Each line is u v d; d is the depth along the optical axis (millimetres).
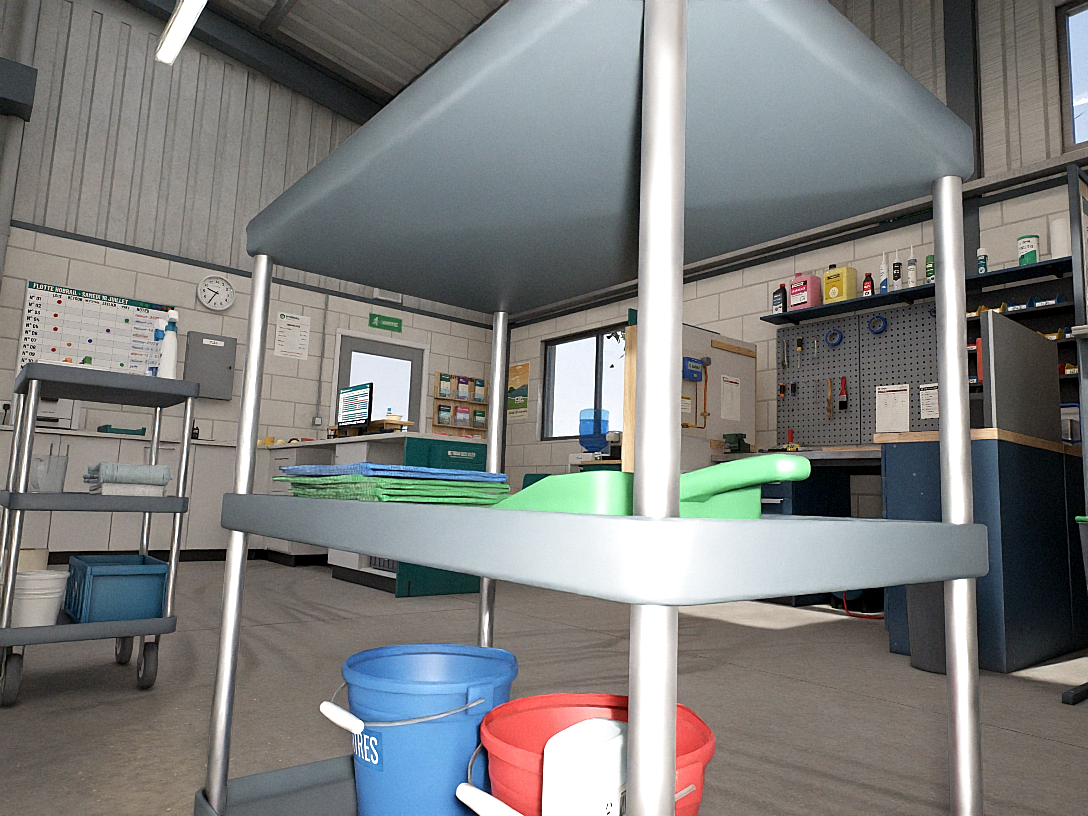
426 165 682
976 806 596
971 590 618
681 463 4558
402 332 7271
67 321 5446
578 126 601
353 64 6907
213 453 5612
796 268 5247
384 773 812
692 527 371
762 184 696
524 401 7588
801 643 3080
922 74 4734
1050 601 2986
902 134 594
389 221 826
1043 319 3992
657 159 402
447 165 681
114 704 1870
